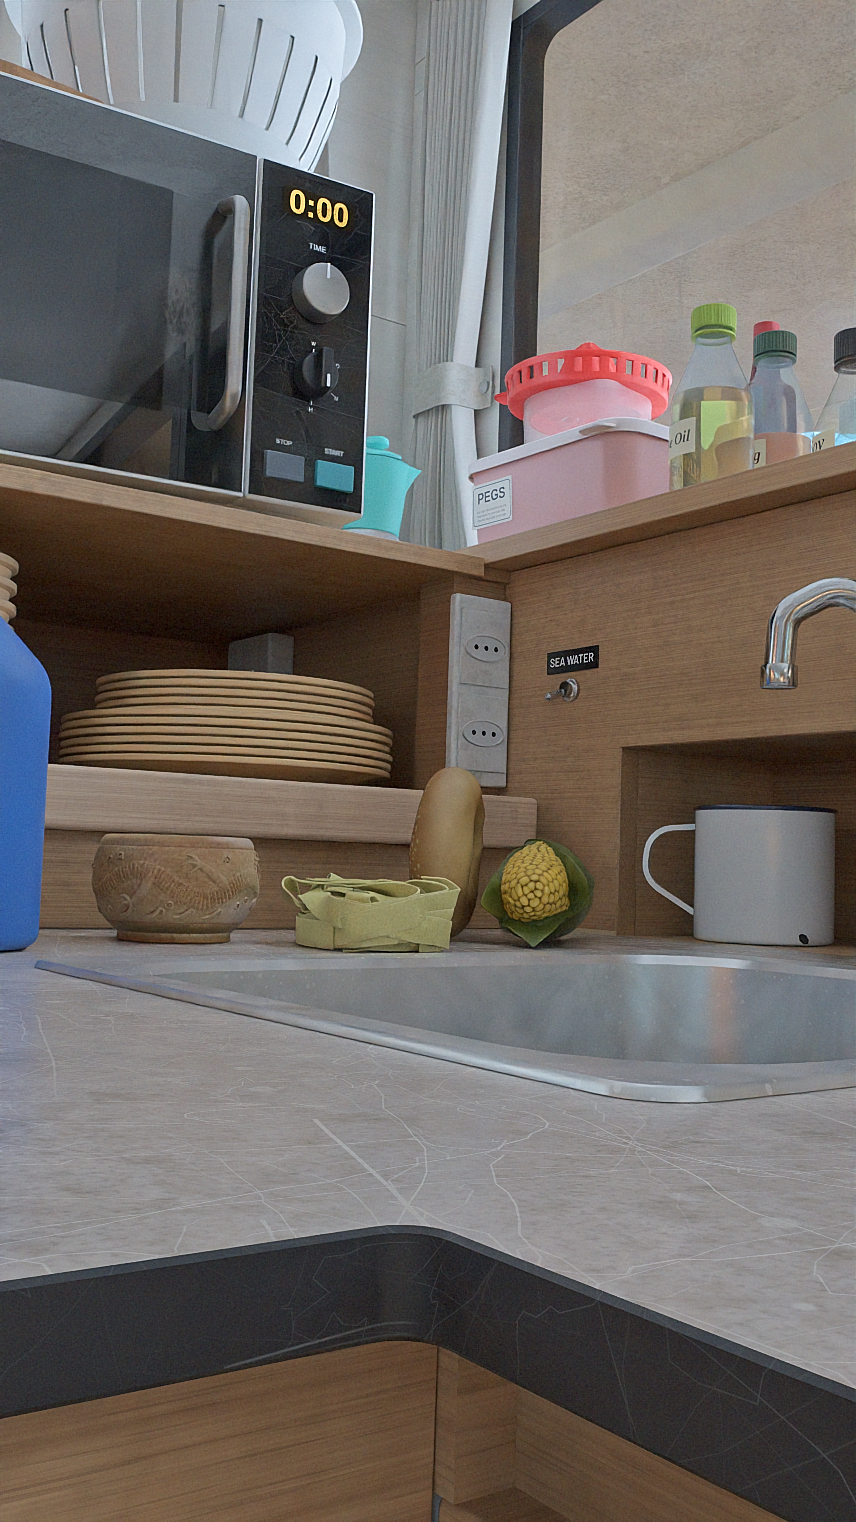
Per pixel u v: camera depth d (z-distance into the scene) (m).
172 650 1.411
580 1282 0.149
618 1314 0.143
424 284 1.561
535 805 1.000
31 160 0.905
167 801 0.832
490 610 1.062
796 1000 0.660
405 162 1.675
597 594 0.998
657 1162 0.212
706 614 0.910
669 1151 0.221
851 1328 0.136
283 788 0.879
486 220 1.502
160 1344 0.151
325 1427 0.180
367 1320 0.167
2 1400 0.141
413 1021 0.622
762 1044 0.673
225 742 0.955
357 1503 0.182
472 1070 0.302
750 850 0.886
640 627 0.959
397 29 1.677
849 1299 0.146
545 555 1.023
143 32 0.981
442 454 1.506
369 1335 0.167
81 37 0.994
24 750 0.609
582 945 0.816
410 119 1.683
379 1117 0.242
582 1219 0.176
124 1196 0.180
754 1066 0.302
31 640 1.325
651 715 0.944
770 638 0.667
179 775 0.838
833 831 0.906
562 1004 0.674
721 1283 0.150
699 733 0.907
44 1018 0.370
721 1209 0.183
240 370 0.926
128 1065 0.292
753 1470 0.127
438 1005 0.631
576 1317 0.148
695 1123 0.246
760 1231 0.173
